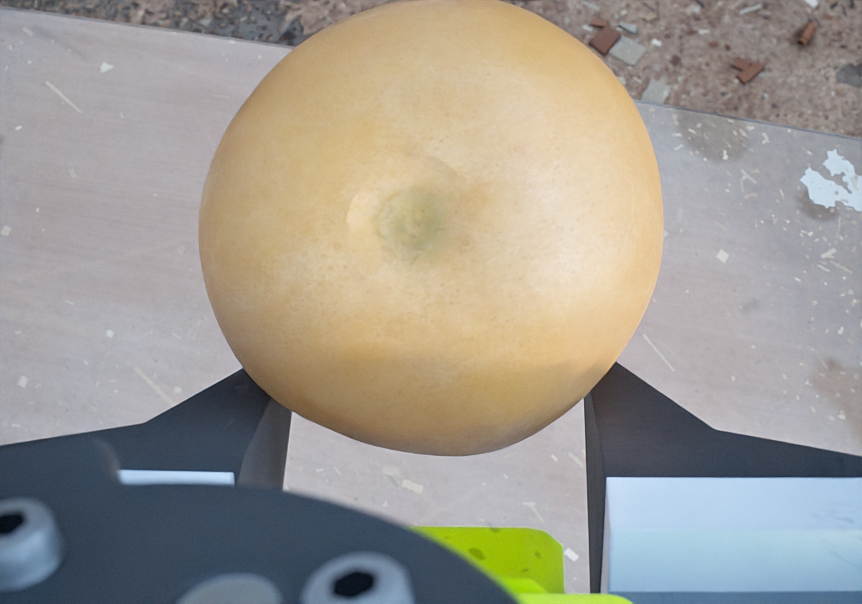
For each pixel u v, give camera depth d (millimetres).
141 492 98
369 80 215
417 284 213
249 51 499
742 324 452
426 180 212
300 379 222
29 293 467
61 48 504
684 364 447
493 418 222
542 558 179
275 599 87
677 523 201
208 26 1431
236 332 227
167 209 476
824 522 200
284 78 223
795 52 1390
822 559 201
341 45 220
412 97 213
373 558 84
